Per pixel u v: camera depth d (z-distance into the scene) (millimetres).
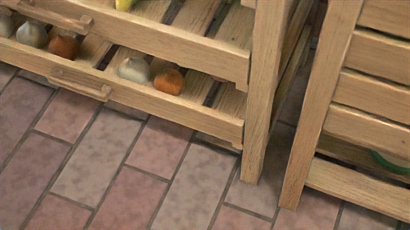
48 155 1262
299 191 1092
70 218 1176
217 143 1278
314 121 878
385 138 850
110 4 1010
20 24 1258
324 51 738
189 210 1184
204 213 1180
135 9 1003
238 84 931
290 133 1292
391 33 676
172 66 1189
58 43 1153
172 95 1115
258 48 832
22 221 1174
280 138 1285
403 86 756
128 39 945
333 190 1083
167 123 1310
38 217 1178
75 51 1168
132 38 938
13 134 1294
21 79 1385
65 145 1277
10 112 1329
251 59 862
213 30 1246
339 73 765
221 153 1263
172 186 1217
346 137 914
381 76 743
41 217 1178
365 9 661
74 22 925
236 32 971
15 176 1233
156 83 1115
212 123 1062
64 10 953
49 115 1323
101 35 969
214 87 1369
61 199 1201
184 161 1252
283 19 777
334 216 1176
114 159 1255
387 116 805
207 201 1196
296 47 1231
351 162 1127
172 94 1112
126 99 1123
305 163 995
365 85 770
